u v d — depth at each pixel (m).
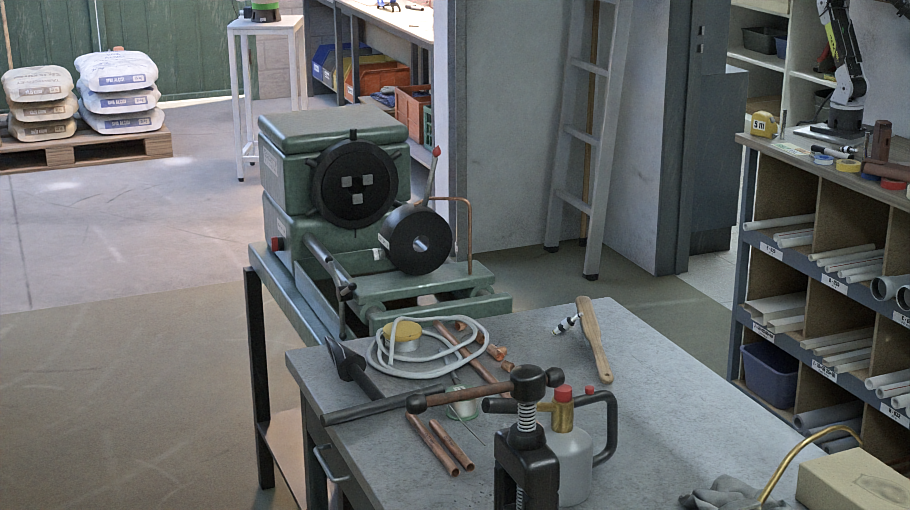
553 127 5.024
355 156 2.752
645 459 1.781
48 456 3.468
